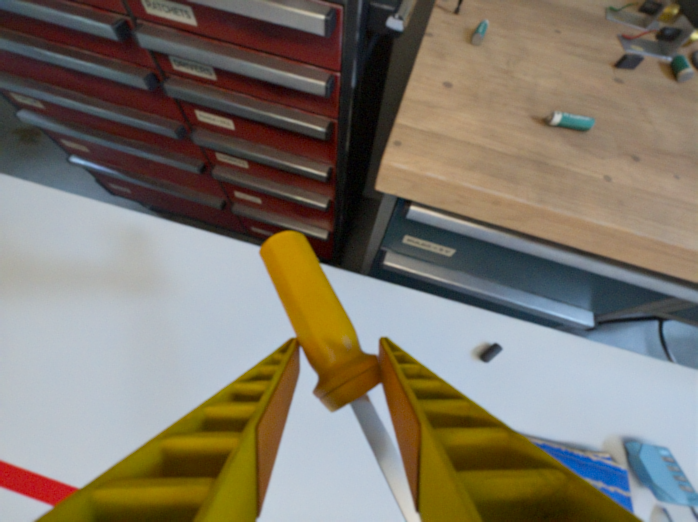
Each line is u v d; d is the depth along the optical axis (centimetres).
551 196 26.3
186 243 36.1
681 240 25.2
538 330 34.8
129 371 29.0
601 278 37.9
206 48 41.1
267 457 7.6
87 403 27.4
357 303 34.4
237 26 38.8
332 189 64.8
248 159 64.2
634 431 30.5
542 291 45.4
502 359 32.8
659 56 40.4
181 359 29.9
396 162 26.6
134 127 66.2
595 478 26.1
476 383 31.3
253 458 6.6
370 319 33.6
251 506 6.5
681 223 26.2
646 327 119.2
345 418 28.7
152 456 6.0
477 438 6.4
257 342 31.3
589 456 27.2
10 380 27.7
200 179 78.5
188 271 34.4
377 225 42.6
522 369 32.5
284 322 32.6
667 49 40.5
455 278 47.3
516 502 5.2
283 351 12.4
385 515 25.5
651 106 34.7
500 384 31.5
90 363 29.0
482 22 38.0
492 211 28.1
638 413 31.4
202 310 32.4
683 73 37.0
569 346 34.2
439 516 5.6
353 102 44.9
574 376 32.6
